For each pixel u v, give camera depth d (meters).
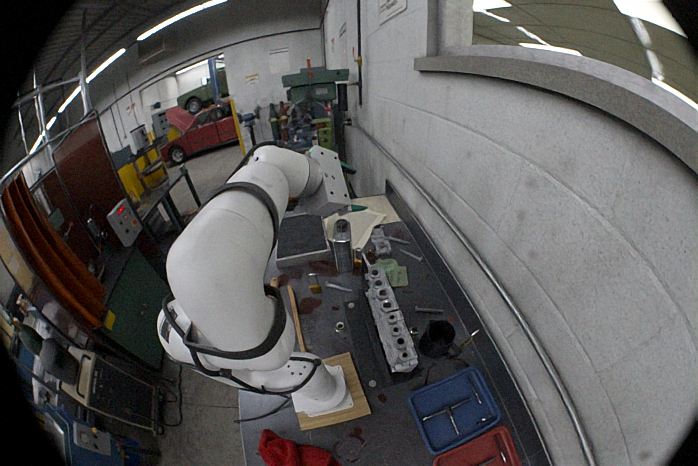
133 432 0.504
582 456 0.122
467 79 0.421
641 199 0.126
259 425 0.403
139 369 0.976
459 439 0.369
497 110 0.372
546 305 0.336
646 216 0.121
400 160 0.990
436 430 0.403
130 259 1.037
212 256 0.112
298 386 0.283
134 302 0.989
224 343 0.129
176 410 0.847
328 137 1.180
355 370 0.542
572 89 0.173
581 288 0.252
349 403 0.463
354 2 0.975
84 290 0.456
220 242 0.120
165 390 0.936
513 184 0.393
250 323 0.133
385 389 0.509
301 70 3.090
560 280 0.301
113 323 0.706
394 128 0.969
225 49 2.659
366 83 1.218
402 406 0.468
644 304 0.121
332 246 0.945
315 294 0.758
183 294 0.104
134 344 0.848
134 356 0.827
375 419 0.443
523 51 0.264
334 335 0.640
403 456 0.357
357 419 0.443
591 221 0.225
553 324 0.315
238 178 0.190
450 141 0.581
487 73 0.330
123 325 0.800
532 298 0.377
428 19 0.450
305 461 0.324
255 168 0.210
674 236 0.073
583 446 0.129
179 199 3.222
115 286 0.799
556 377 0.271
